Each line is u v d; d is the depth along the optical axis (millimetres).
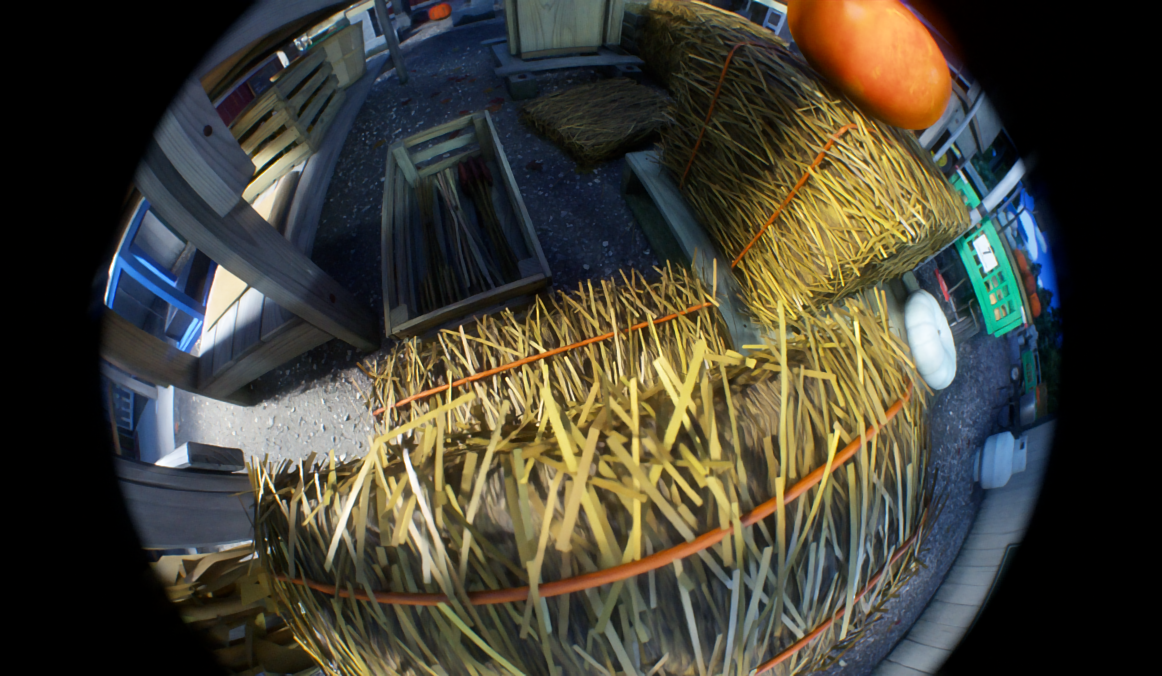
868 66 86
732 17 486
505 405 114
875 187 156
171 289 232
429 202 620
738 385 137
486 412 324
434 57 1079
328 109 484
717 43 223
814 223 256
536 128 770
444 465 122
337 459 485
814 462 111
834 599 84
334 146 471
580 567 110
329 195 700
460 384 320
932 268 759
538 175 701
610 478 104
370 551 102
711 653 83
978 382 592
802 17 100
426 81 940
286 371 521
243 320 332
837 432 99
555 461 110
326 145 478
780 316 109
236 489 115
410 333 420
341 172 730
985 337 704
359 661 63
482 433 129
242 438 462
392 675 64
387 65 813
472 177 621
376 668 62
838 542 96
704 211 454
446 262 601
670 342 365
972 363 621
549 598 101
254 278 221
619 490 96
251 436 469
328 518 100
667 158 507
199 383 284
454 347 346
